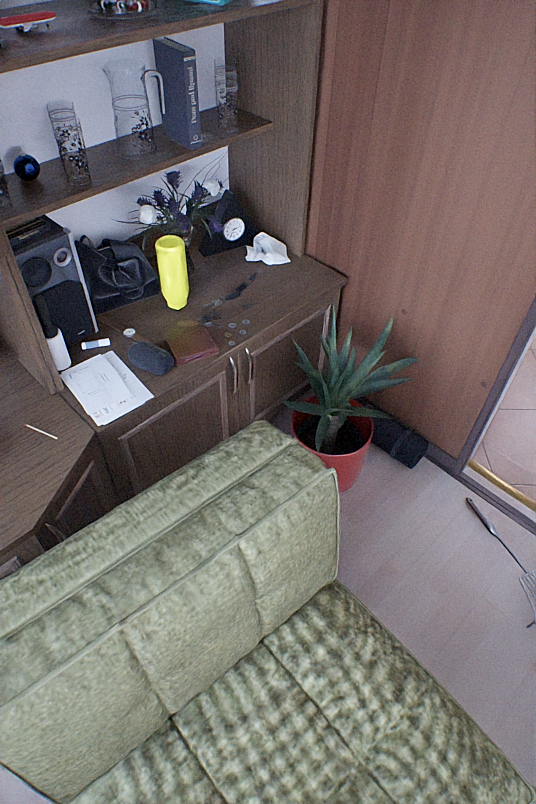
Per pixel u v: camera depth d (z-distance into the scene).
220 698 1.060
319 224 1.633
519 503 1.702
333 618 1.175
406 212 1.385
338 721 1.031
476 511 1.657
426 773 0.974
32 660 0.787
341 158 1.445
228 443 1.090
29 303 1.110
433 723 1.041
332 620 1.170
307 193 1.557
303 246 1.688
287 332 1.576
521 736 1.265
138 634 0.841
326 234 1.634
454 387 1.578
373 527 1.637
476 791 0.977
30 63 0.873
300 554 1.035
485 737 1.063
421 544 1.601
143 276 1.474
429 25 1.103
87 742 0.869
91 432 1.218
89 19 1.016
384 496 1.712
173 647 0.887
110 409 1.258
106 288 1.434
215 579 0.909
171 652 0.889
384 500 1.702
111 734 0.896
